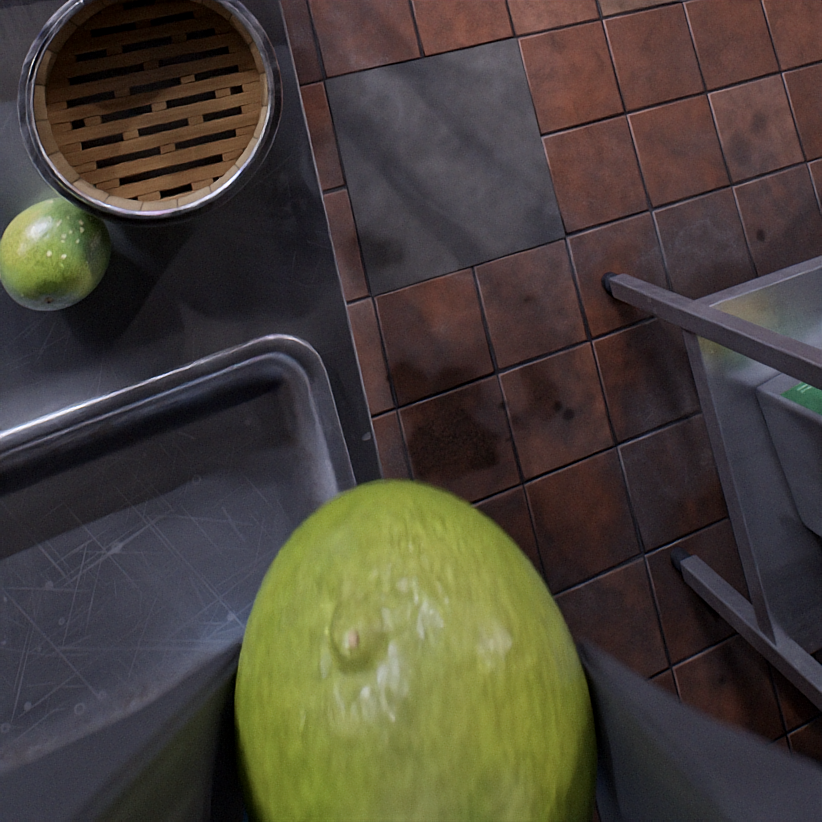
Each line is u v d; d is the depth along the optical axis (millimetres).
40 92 343
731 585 1304
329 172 1244
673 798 58
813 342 1141
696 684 1263
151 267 382
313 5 1280
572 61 1382
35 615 347
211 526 371
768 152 1455
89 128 361
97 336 372
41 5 389
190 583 365
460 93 1319
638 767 65
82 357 369
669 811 59
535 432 1261
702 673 1268
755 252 1414
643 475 1296
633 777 67
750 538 1069
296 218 404
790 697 1300
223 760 76
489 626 72
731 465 1079
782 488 1092
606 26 1410
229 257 392
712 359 1096
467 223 1286
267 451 382
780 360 930
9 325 363
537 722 67
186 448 373
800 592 1075
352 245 1234
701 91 1439
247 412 382
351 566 78
